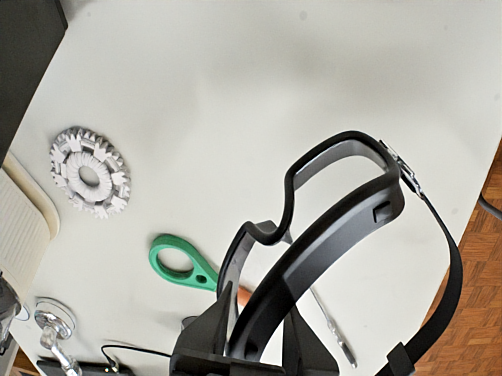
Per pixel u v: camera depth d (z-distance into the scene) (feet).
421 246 1.328
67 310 1.830
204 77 1.027
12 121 0.613
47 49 0.789
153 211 1.347
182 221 1.362
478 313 5.682
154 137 1.158
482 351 6.398
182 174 1.235
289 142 1.125
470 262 4.975
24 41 0.687
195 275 1.478
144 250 1.481
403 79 0.970
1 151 0.567
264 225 0.901
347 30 0.913
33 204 1.307
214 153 1.174
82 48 0.997
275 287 0.746
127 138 1.169
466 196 1.175
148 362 2.072
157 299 1.674
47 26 0.801
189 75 1.027
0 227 1.154
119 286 1.651
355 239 0.733
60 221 1.437
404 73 0.959
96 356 2.129
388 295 1.510
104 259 1.547
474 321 5.821
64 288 1.727
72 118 1.140
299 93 1.029
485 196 4.269
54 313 1.772
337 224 0.718
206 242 1.415
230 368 0.592
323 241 0.726
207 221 1.350
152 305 1.709
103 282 1.649
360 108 1.036
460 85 0.955
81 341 2.040
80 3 0.920
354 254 1.381
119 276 1.605
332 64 0.970
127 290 1.661
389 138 1.081
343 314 1.610
